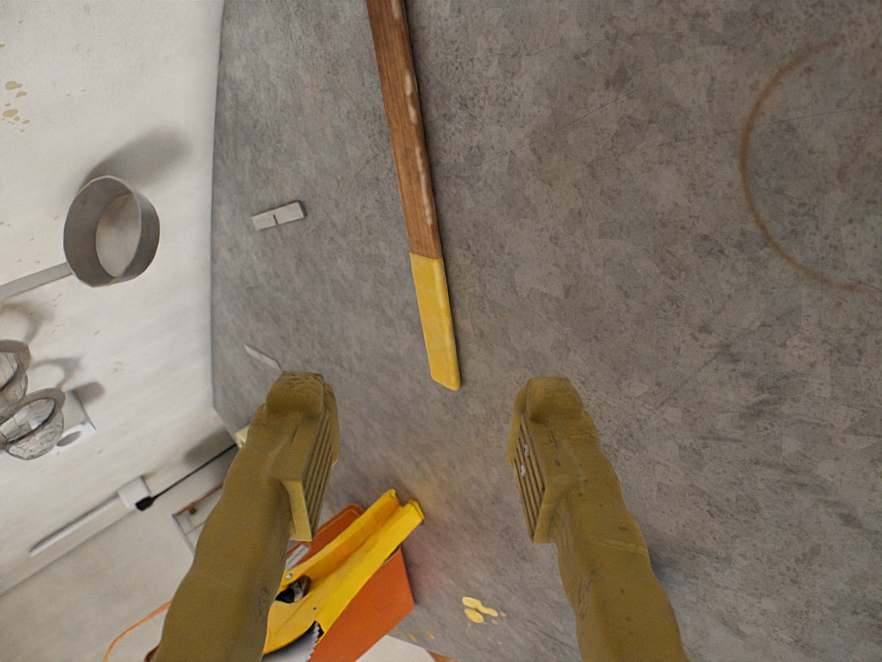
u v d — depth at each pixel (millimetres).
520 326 256
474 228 247
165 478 1411
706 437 203
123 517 1459
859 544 167
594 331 222
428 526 480
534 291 238
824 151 126
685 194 164
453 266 272
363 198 303
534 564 363
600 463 134
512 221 227
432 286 280
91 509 1157
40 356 514
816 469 170
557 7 163
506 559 393
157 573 1434
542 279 230
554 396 145
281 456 130
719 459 202
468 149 225
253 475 126
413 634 768
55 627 1253
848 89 114
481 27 189
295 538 136
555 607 372
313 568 443
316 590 399
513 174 214
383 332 362
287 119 324
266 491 123
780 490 186
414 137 236
